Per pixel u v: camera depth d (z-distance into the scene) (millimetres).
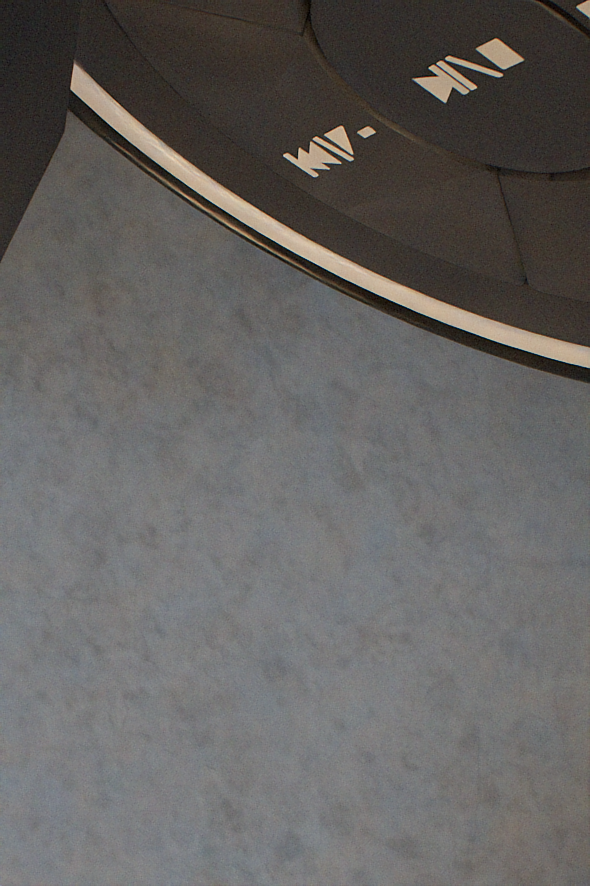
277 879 266
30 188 83
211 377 273
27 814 263
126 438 271
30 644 266
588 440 278
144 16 110
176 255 274
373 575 272
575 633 275
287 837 267
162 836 265
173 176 129
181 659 268
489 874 270
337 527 273
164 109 120
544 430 278
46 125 82
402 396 276
